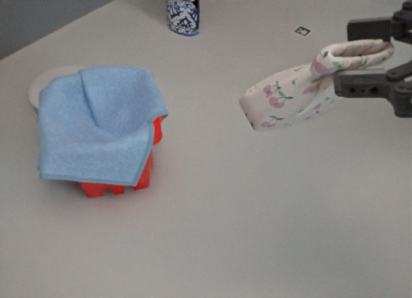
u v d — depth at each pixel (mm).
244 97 387
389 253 665
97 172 618
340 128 843
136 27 1066
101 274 636
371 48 389
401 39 388
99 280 630
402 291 625
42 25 1014
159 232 684
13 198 723
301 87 350
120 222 695
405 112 314
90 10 1105
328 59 324
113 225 691
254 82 932
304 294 620
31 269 639
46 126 615
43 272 637
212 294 618
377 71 329
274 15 1111
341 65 339
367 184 753
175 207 716
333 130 839
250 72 955
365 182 756
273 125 388
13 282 626
